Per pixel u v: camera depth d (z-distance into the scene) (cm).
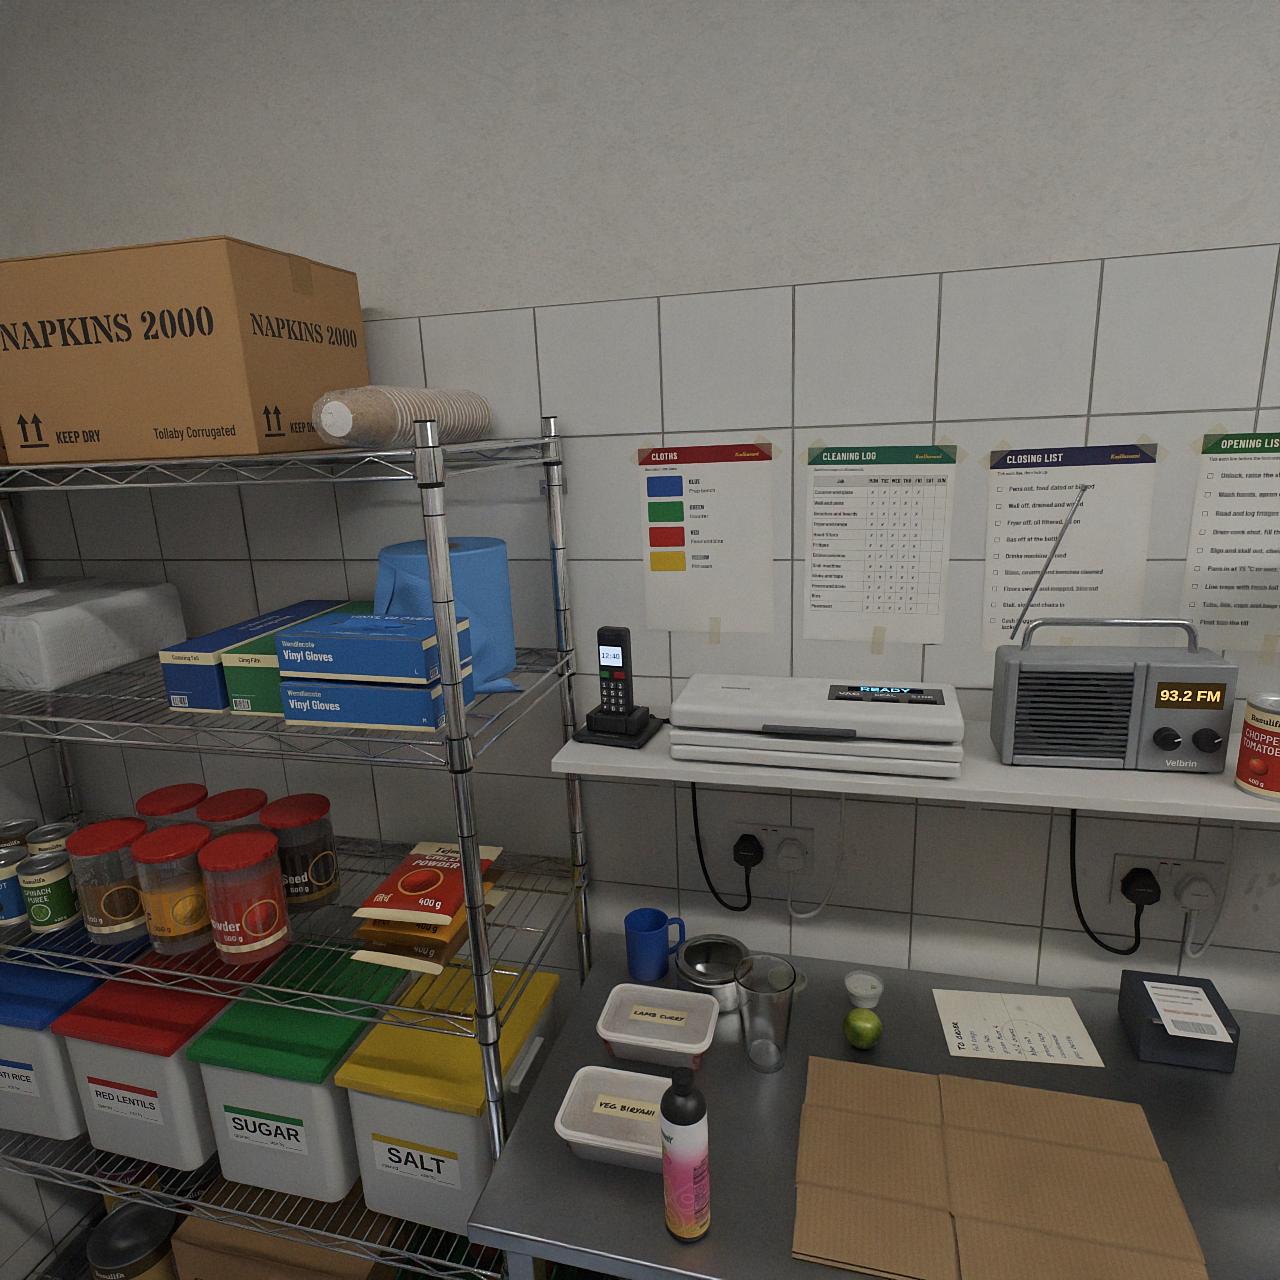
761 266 120.9
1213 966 129.8
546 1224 99.8
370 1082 127.5
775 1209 100.4
